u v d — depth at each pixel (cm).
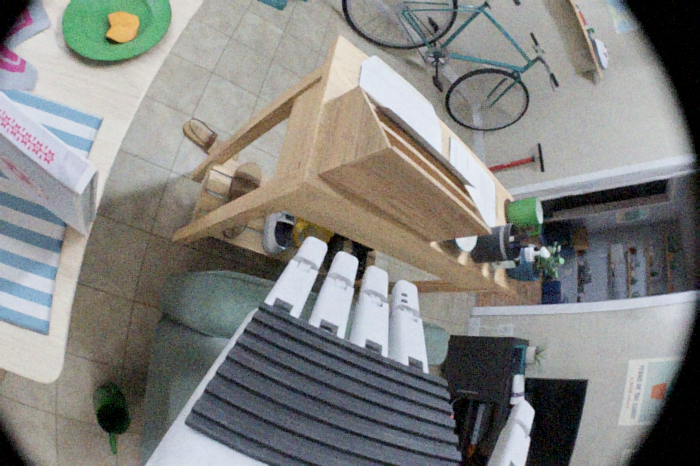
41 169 14.3
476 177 76.4
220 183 96.6
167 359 66.4
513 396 154.1
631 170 150.4
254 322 10.2
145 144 102.3
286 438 6.7
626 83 156.5
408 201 47.0
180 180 110.1
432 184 41.0
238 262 121.5
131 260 96.3
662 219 283.3
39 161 13.8
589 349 149.6
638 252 315.2
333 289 16.0
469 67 236.0
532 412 14.9
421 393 10.1
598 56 152.0
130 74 34.7
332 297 15.3
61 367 26.4
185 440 5.8
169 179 107.5
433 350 91.8
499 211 85.4
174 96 110.0
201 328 56.6
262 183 105.9
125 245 95.5
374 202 49.7
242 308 57.3
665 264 273.4
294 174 50.7
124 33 32.5
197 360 52.8
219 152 91.4
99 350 84.6
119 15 31.7
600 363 140.2
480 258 69.0
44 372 24.7
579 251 386.4
